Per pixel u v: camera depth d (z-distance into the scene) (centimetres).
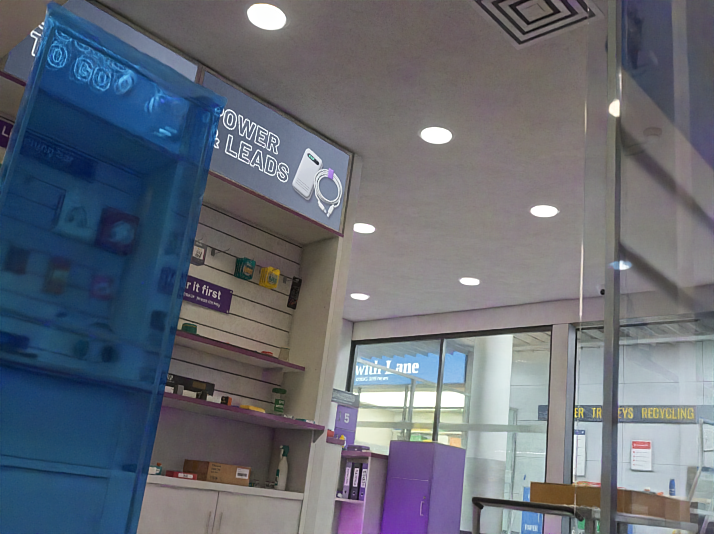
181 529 345.6
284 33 355.8
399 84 387.3
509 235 577.3
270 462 431.0
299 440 419.4
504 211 532.8
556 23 321.2
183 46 377.0
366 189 524.9
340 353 904.5
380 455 607.8
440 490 581.2
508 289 715.6
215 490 363.9
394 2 323.7
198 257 392.8
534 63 354.6
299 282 450.5
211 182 392.9
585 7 310.1
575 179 469.1
